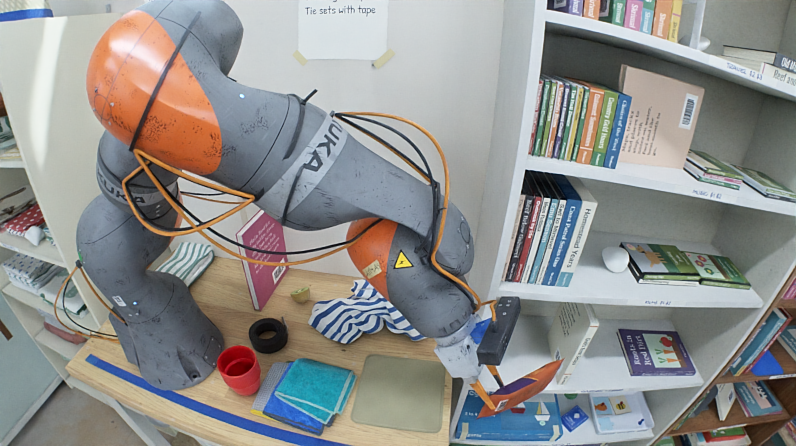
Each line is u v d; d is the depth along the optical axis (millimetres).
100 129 756
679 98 497
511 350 917
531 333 971
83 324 883
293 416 624
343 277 1054
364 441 609
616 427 954
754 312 602
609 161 516
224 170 325
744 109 614
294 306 935
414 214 399
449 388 726
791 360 732
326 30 726
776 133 556
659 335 899
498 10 655
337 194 370
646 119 519
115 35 223
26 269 926
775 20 486
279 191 354
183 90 261
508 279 671
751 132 636
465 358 488
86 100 686
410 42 721
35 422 1065
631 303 628
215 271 1042
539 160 523
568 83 482
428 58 733
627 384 779
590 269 714
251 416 633
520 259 645
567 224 594
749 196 483
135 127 255
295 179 346
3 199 917
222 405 645
